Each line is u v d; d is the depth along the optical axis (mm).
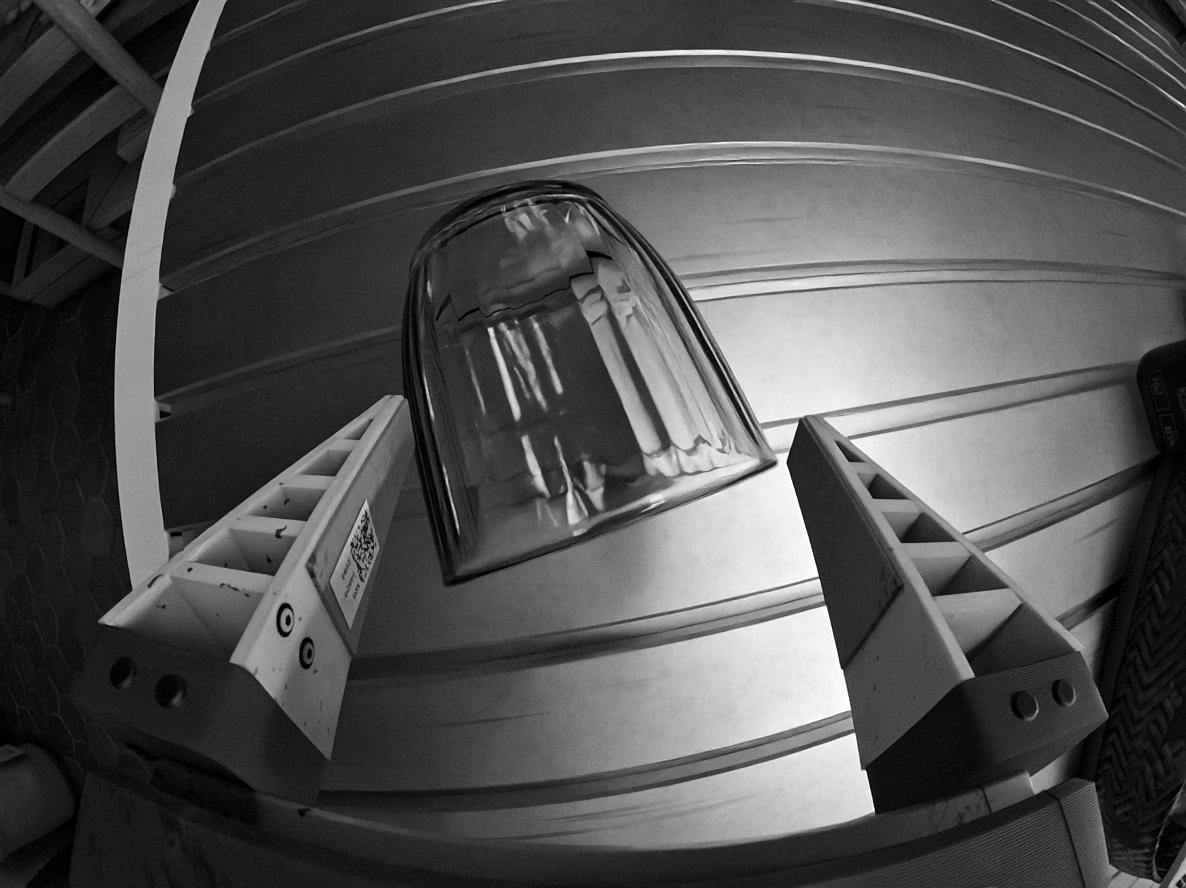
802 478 107
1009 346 181
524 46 184
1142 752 129
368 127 180
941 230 183
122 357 175
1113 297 185
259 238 177
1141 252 189
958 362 179
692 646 171
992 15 197
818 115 184
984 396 191
